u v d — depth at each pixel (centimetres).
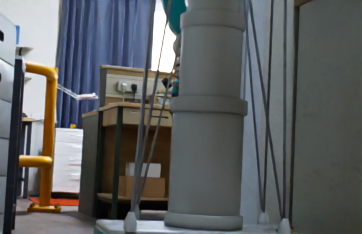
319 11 181.3
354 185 160.0
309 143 181.3
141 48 745.6
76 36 721.7
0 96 236.1
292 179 190.9
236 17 148.6
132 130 473.7
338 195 166.2
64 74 722.9
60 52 714.4
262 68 188.3
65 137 661.4
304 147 183.7
